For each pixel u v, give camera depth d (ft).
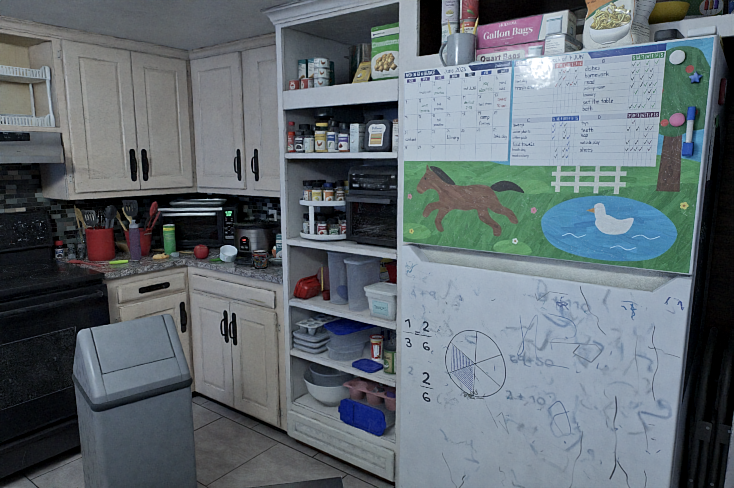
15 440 7.680
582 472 4.865
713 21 4.526
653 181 4.190
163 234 10.162
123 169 9.662
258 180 9.750
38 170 9.519
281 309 8.491
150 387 6.286
